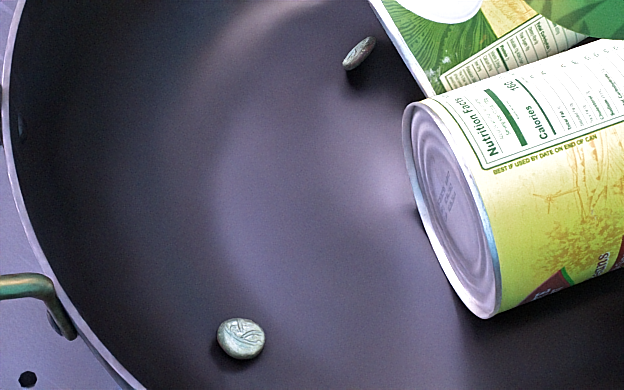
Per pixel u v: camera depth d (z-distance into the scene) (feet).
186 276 1.558
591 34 1.072
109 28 1.613
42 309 1.547
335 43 1.737
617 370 1.535
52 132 1.508
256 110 1.682
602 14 1.045
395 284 1.581
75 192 1.517
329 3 1.756
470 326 1.562
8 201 1.610
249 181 1.634
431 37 1.483
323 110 1.688
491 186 1.372
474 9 1.477
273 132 1.668
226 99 1.683
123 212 1.562
